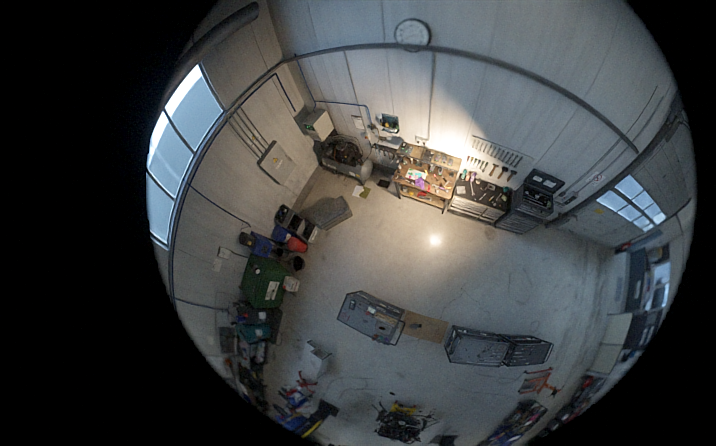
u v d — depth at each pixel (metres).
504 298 2.757
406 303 2.778
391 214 3.654
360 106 2.490
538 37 0.864
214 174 1.226
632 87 0.495
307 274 2.908
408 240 3.390
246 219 2.055
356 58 1.708
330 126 3.040
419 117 2.331
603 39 0.418
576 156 1.686
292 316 2.350
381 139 2.983
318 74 2.053
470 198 2.826
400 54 1.553
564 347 1.810
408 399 1.564
